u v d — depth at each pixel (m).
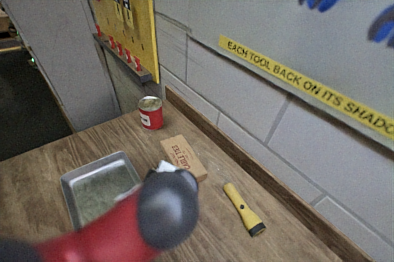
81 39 1.351
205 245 0.524
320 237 0.551
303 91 0.414
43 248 0.189
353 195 0.440
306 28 0.357
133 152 0.717
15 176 0.615
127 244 0.213
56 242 0.212
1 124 1.914
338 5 0.308
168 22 0.696
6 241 0.149
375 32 0.257
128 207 0.231
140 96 1.288
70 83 1.482
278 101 0.485
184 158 0.668
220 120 0.711
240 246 0.530
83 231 0.227
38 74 2.550
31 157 0.667
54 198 0.578
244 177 0.682
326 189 0.489
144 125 0.790
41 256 0.167
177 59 0.755
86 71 1.501
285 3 0.366
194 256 0.505
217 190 0.639
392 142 0.332
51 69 1.348
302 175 0.530
